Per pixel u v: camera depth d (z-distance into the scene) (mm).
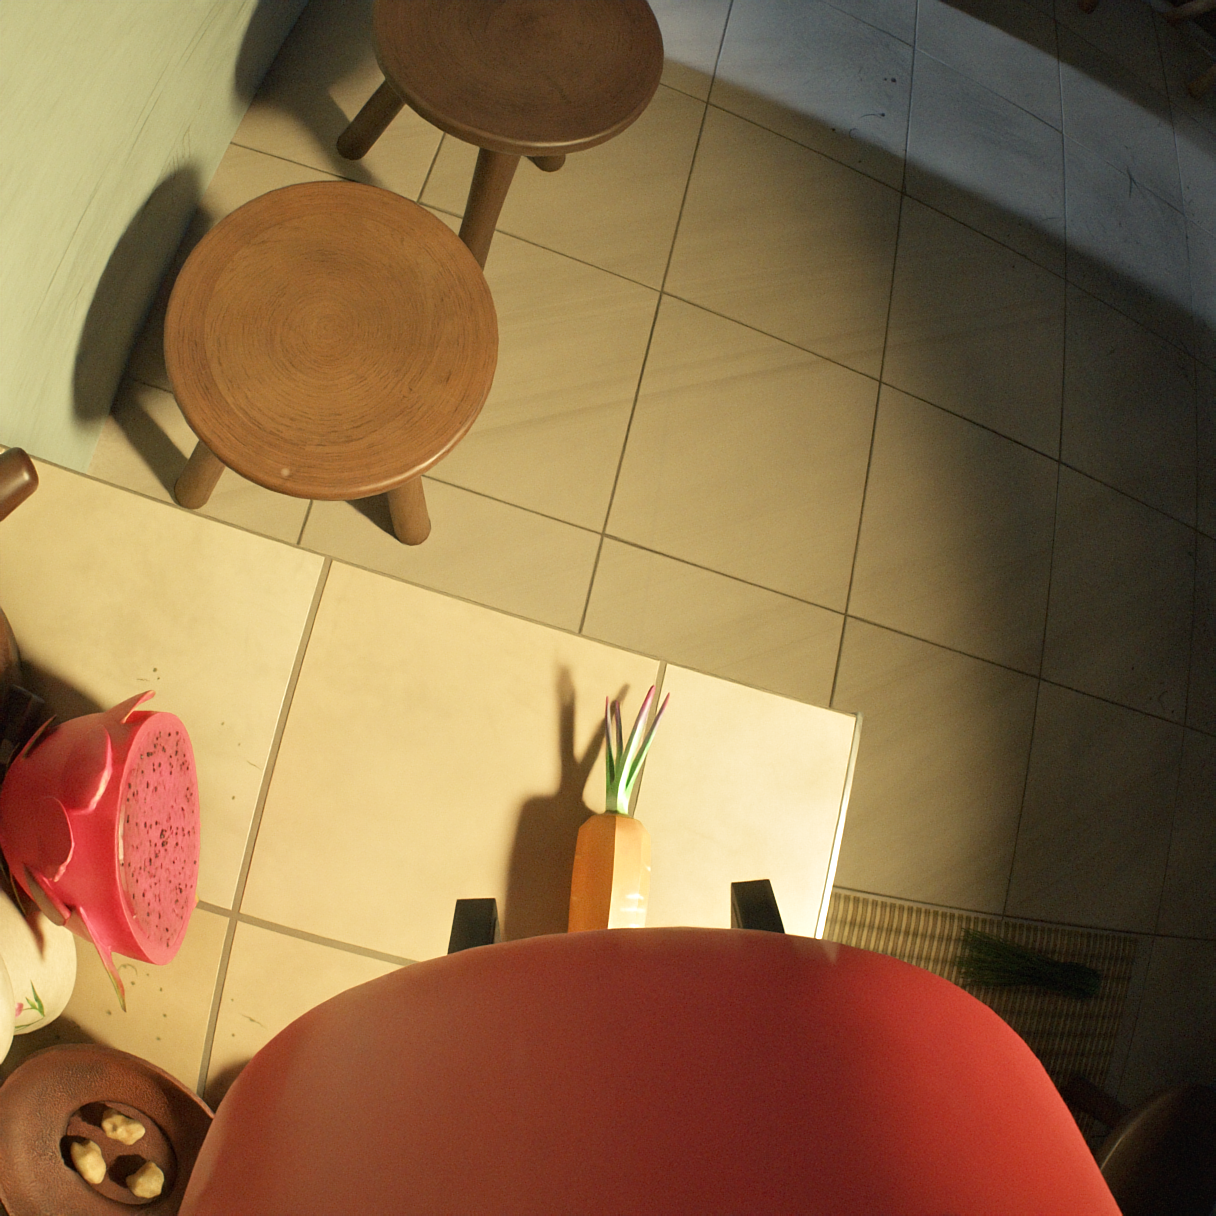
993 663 1391
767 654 1279
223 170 1186
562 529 1229
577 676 447
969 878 1305
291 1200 52
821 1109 56
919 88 1607
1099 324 1618
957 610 1387
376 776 410
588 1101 57
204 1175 60
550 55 955
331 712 410
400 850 406
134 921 300
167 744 338
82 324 872
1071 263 1629
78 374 912
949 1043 66
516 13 956
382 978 77
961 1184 50
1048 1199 50
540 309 1283
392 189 1254
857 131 1531
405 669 424
